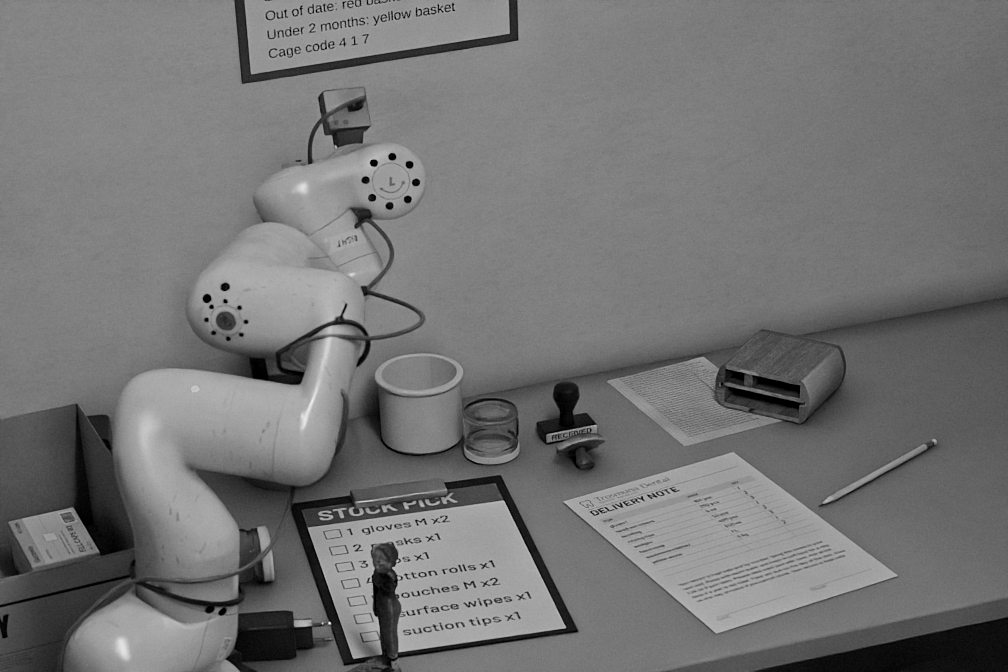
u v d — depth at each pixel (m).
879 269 2.982
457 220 2.793
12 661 2.398
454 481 2.749
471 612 2.524
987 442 2.757
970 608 2.493
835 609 2.495
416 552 2.628
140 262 2.715
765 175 2.870
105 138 2.628
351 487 2.757
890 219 2.949
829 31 2.794
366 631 2.507
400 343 2.858
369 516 2.696
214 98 2.638
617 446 2.799
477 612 2.524
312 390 2.023
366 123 2.430
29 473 2.660
